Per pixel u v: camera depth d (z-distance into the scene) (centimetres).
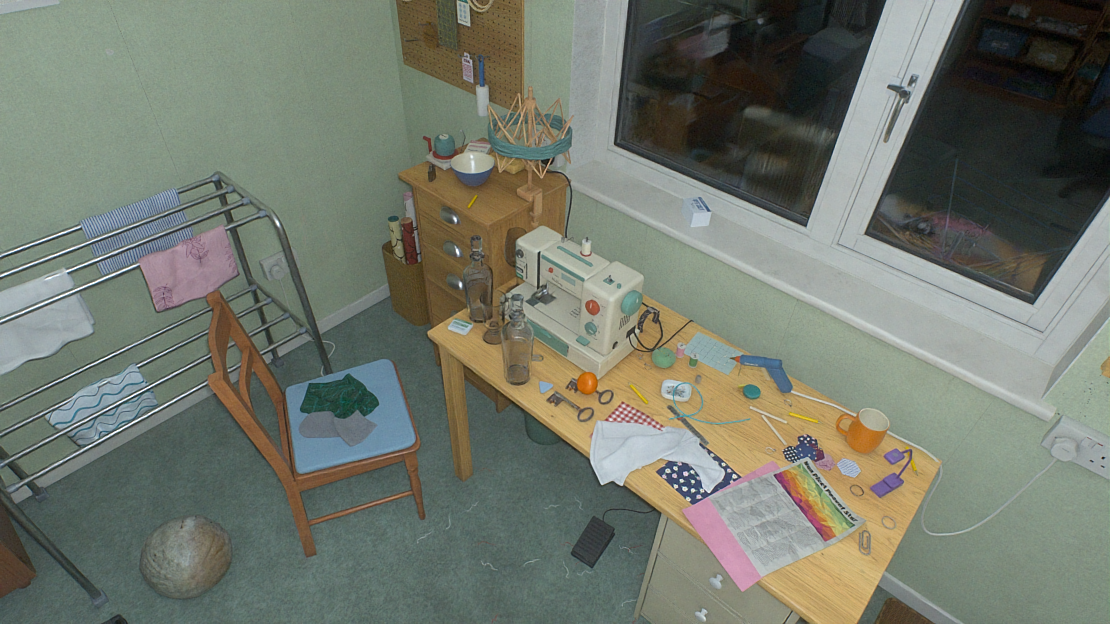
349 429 192.2
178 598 187.6
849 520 144.1
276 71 218.6
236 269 188.4
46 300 155.0
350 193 266.6
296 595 200.1
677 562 164.9
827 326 176.4
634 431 160.3
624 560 213.3
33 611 192.9
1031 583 171.4
